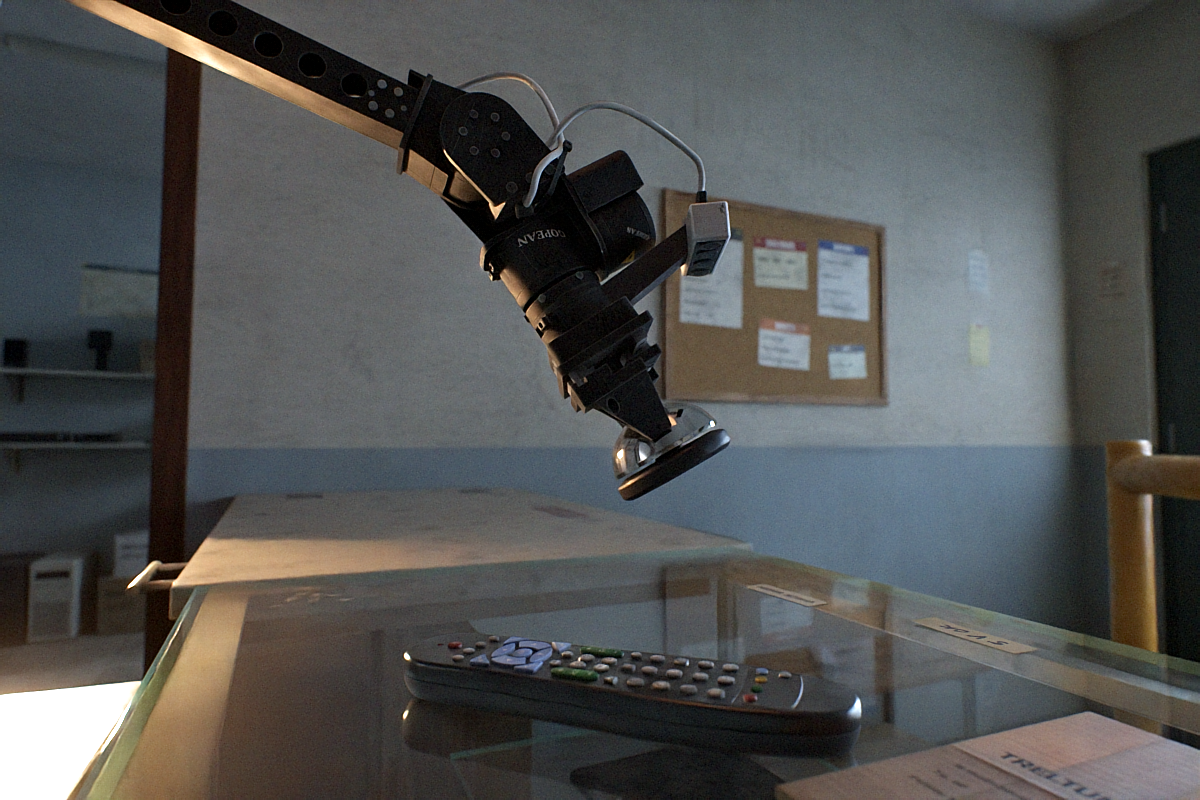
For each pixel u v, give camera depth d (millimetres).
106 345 4011
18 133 3668
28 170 4006
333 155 1621
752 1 2153
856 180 2298
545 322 468
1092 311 2679
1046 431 2641
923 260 2410
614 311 455
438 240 1714
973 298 2506
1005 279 2583
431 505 1294
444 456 1696
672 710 290
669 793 584
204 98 1516
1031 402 2612
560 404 1827
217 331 1506
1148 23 2529
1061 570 2639
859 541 2231
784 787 254
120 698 578
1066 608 2641
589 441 1857
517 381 1781
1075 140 2753
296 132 1590
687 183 2023
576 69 1892
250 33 432
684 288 1989
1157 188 2529
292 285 1572
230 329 1516
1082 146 2729
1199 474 1241
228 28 456
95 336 3989
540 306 474
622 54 1953
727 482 2032
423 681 338
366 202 1647
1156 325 2520
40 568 3586
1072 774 264
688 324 1989
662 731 292
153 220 4251
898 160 2382
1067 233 2750
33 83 3142
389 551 786
